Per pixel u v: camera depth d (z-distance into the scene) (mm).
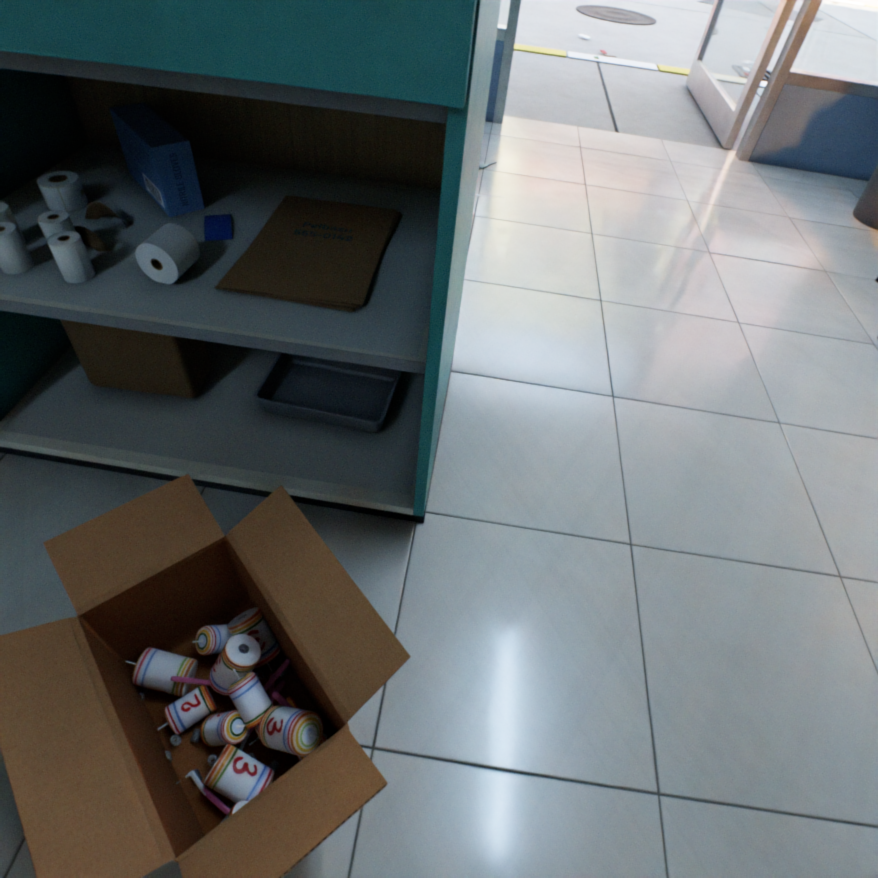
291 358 1118
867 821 739
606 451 1168
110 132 1039
